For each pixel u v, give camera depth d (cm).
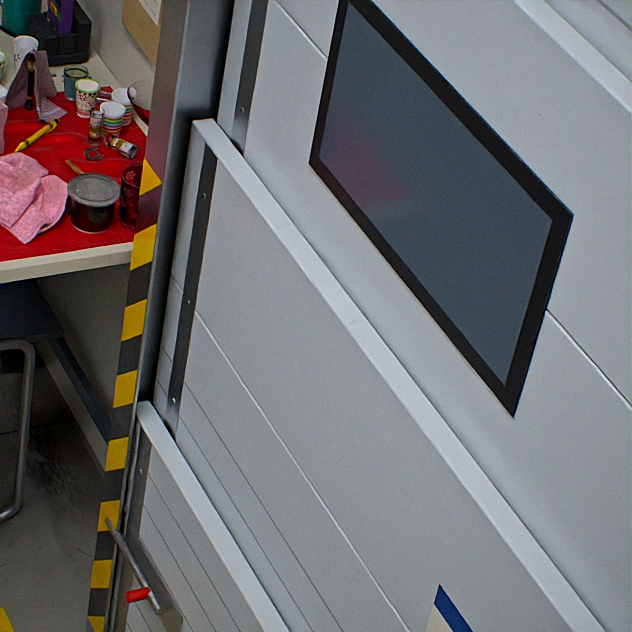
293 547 297.9
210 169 302.6
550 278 228.1
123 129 358.4
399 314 264.2
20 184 332.6
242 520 314.6
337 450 278.3
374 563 273.5
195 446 327.9
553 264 227.1
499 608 243.5
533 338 233.7
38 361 444.0
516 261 234.1
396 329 265.7
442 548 254.5
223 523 320.1
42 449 420.2
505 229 235.1
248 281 296.9
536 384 235.5
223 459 317.6
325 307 274.2
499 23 229.8
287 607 303.8
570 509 233.2
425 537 258.3
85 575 391.9
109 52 374.6
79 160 347.0
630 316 215.5
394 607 270.1
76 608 384.2
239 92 298.9
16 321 416.1
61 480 413.3
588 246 220.7
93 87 358.5
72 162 346.3
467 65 237.8
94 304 406.3
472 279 244.1
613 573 227.0
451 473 249.0
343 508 279.7
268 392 296.9
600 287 219.8
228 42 302.6
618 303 217.2
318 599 292.7
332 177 274.7
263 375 297.5
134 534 348.5
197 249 312.6
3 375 438.0
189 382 325.6
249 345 300.5
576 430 229.2
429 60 245.9
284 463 295.8
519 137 229.9
